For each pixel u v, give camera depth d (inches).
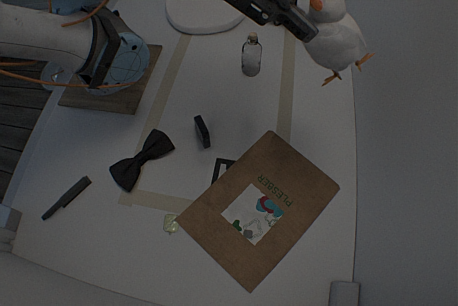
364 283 14.19
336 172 19.13
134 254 16.97
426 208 10.02
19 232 17.46
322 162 19.50
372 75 18.22
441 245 8.49
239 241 17.23
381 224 13.90
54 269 16.40
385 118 15.48
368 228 15.46
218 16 25.19
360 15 21.60
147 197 18.63
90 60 13.83
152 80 23.07
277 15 10.44
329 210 17.97
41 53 11.94
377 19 17.68
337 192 18.44
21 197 18.66
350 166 19.30
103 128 21.13
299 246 17.02
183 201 18.48
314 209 17.98
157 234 17.54
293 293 15.75
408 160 12.20
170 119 21.31
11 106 62.80
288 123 20.93
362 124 19.33
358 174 18.75
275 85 22.54
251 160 19.62
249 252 16.91
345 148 19.94
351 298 14.18
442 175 9.29
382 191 14.55
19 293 7.32
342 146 20.01
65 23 12.12
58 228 17.67
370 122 17.82
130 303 13.30
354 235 17.15
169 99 22.14
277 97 22.01
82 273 16.36
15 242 17.12
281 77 22.90
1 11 9.36
